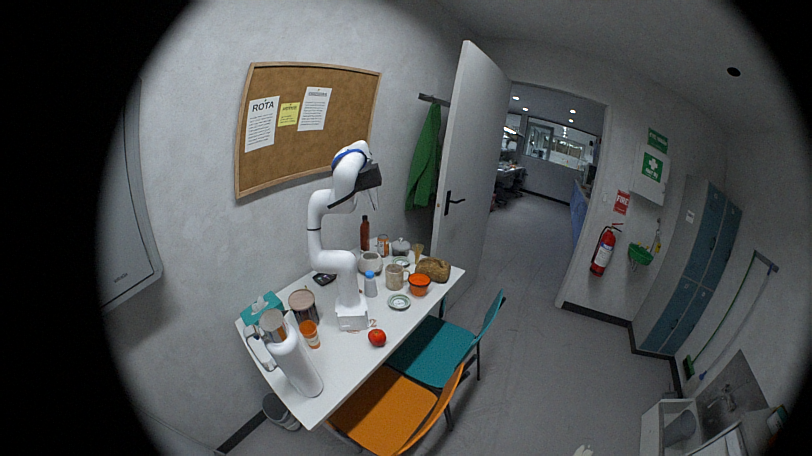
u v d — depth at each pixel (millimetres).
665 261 1538
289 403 385
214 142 289
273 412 624
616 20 487
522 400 1270
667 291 1358
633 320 1903
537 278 2745
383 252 1226
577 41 1056
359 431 595
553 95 3260
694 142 994
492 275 2673
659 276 1602
